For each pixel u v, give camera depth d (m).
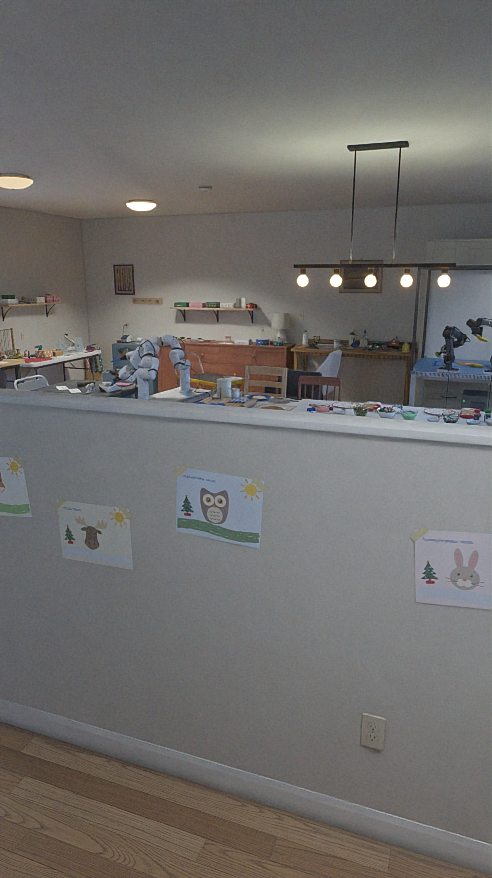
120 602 1.979
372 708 1.743
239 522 1.738
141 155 4.270
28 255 7.785
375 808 1.831
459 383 6.923
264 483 1.679
